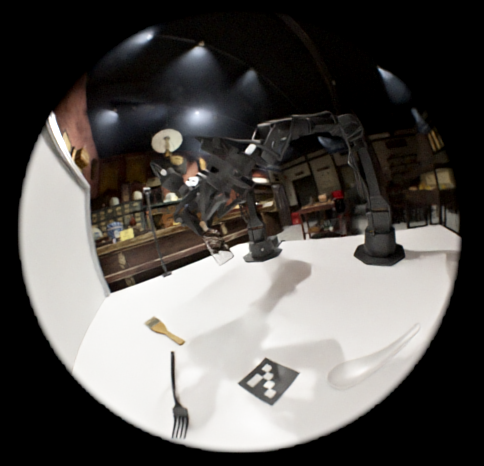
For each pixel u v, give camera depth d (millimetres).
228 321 240
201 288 435
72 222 214
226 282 448
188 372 105
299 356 111
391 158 1753
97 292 305
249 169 221
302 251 543
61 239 125
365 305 133
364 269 230
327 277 287
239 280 442
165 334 194
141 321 238
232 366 121
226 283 440
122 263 585
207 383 87
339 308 168
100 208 1183
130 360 93
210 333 207
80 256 248
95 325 146
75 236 232
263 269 484
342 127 195
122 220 1453
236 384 85
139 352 124
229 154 212
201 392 68
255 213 640
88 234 361
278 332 177
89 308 184
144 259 711
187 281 526
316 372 72
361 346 68
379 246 219
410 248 143
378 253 223
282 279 368
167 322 246
